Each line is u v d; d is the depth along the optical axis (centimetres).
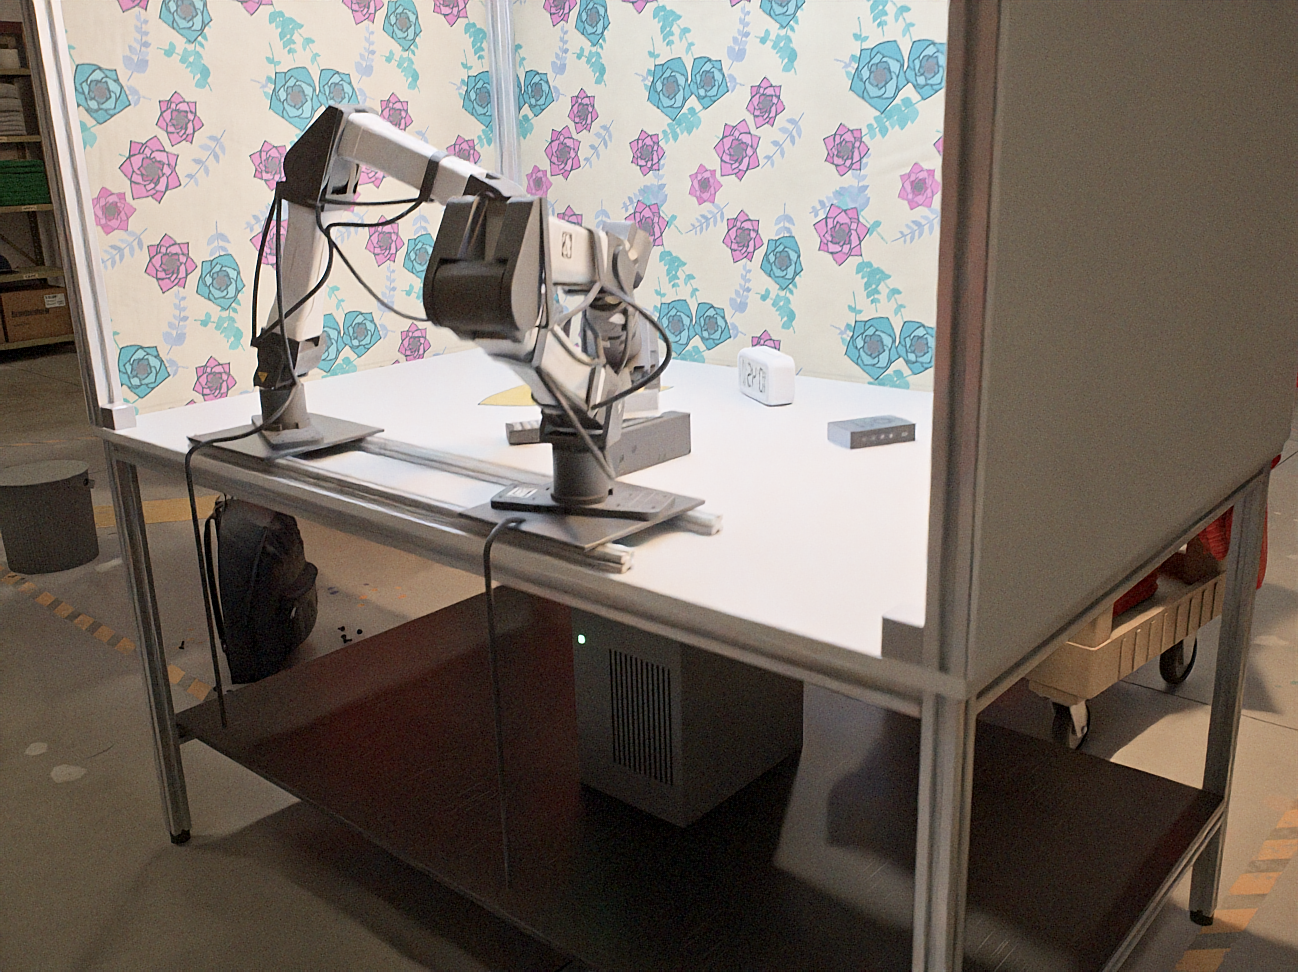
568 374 121.2
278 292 153.9
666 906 153.2
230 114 199.9
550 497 132.9
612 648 171.1
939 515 92.6
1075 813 171.0
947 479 91.7
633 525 125.7
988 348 86.7
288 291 161.1
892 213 192.6
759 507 139.1
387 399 202.6
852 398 193.1
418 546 141.3
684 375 215.1
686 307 225.3
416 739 197.6
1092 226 97.3
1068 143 91.1
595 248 122.7
